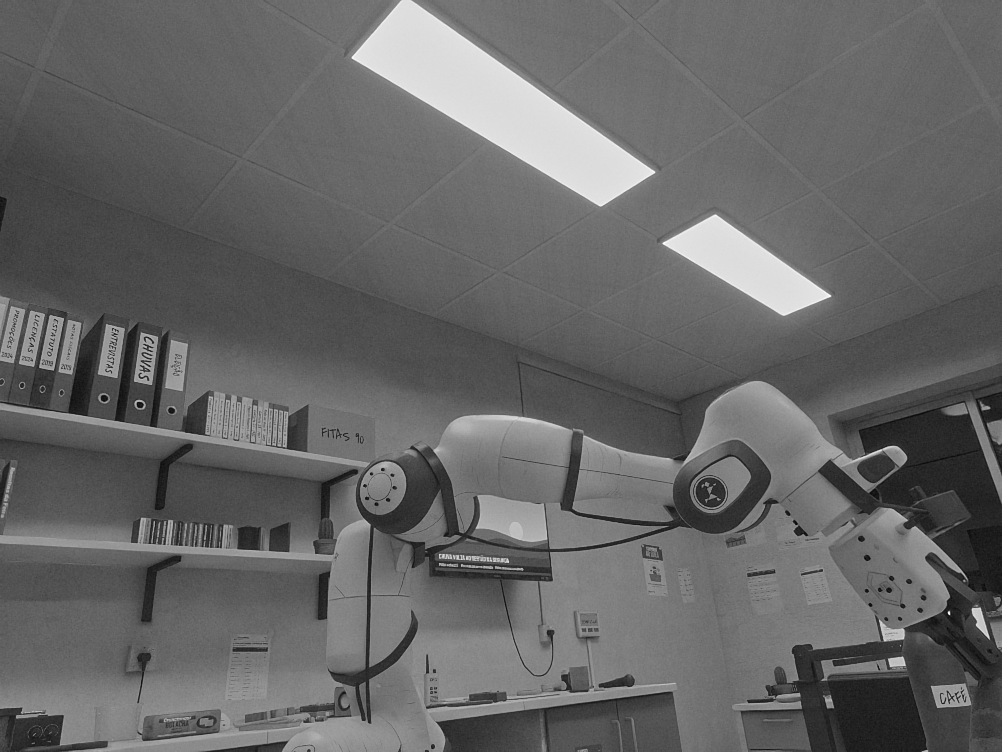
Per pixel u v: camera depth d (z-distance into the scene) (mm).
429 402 3424
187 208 2698
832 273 3543
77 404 2204
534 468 865
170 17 1941
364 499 879
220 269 2870
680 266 3370
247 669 2416
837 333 4221
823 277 3574
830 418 4329
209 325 2753
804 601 4158
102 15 1920
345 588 904
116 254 2590
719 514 761
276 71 2135
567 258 3229
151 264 2671
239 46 2044
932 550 690
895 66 2304
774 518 4399
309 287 3154
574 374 4307
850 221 3116
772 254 3278
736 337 4166
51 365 2049
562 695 2630
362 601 893
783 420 762
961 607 672
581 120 2387
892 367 4090
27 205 2430
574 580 3713
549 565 3356
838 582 4044
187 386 2608
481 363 3782
